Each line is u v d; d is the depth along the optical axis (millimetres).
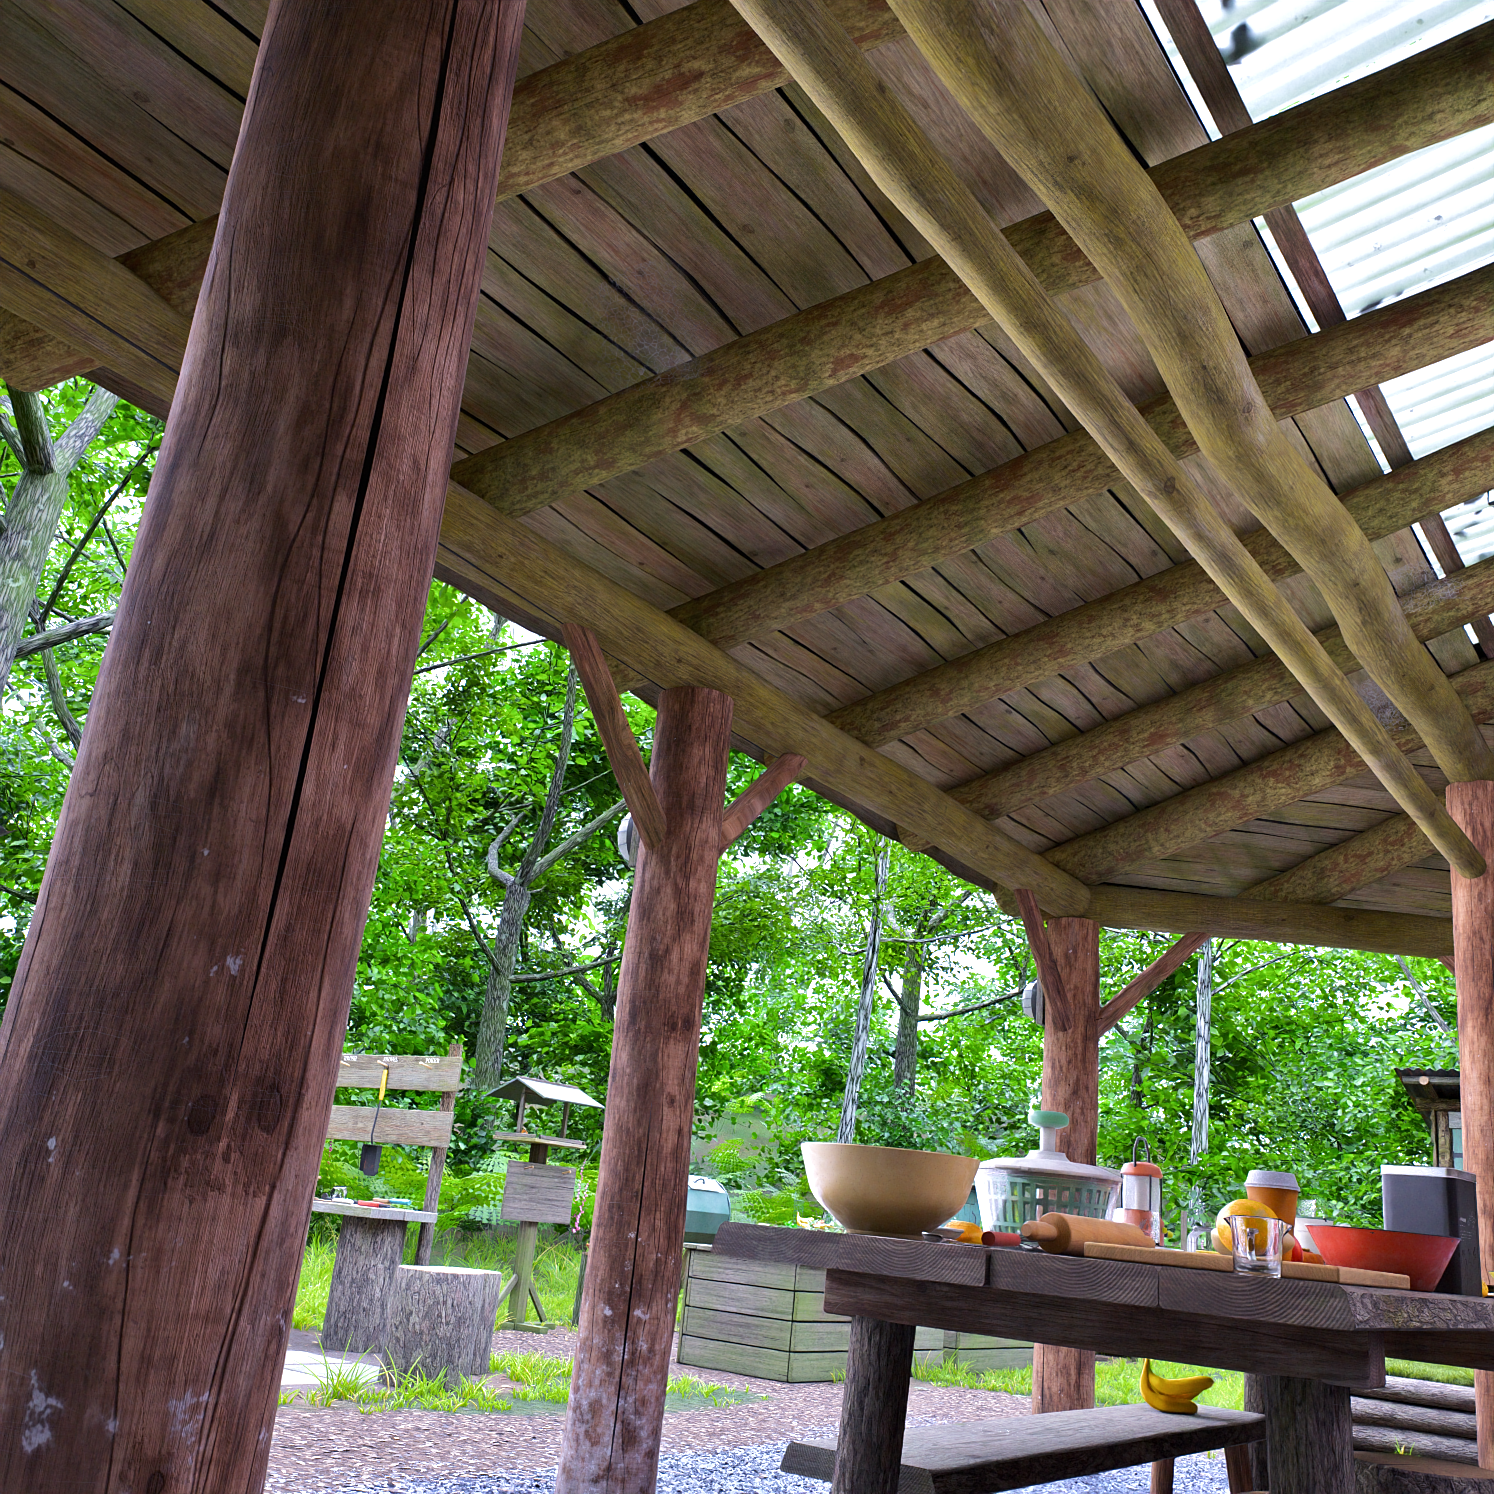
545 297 3068
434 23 1092
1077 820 5901
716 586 4137
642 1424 3343
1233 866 6089
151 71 2522
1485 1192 4496
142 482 16888
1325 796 5578
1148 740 4846
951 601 4283
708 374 3061
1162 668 4733
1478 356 3447
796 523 3877
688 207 2864
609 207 2853
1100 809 5800
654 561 4005
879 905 20372
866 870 28215
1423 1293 1870
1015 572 4153
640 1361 3372
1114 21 2536
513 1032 28600
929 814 4882
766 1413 6011
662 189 2820
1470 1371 6772
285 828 897
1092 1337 1905
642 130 2399
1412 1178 2346
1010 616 4380
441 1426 4846
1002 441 3599
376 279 1024
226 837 882
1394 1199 2355
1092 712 5005
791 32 1680
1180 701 4759
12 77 2519
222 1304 818
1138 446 2470
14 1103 836
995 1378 8442
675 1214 3503
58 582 17002
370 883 965
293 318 1001
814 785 5159
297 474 965
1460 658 4789
